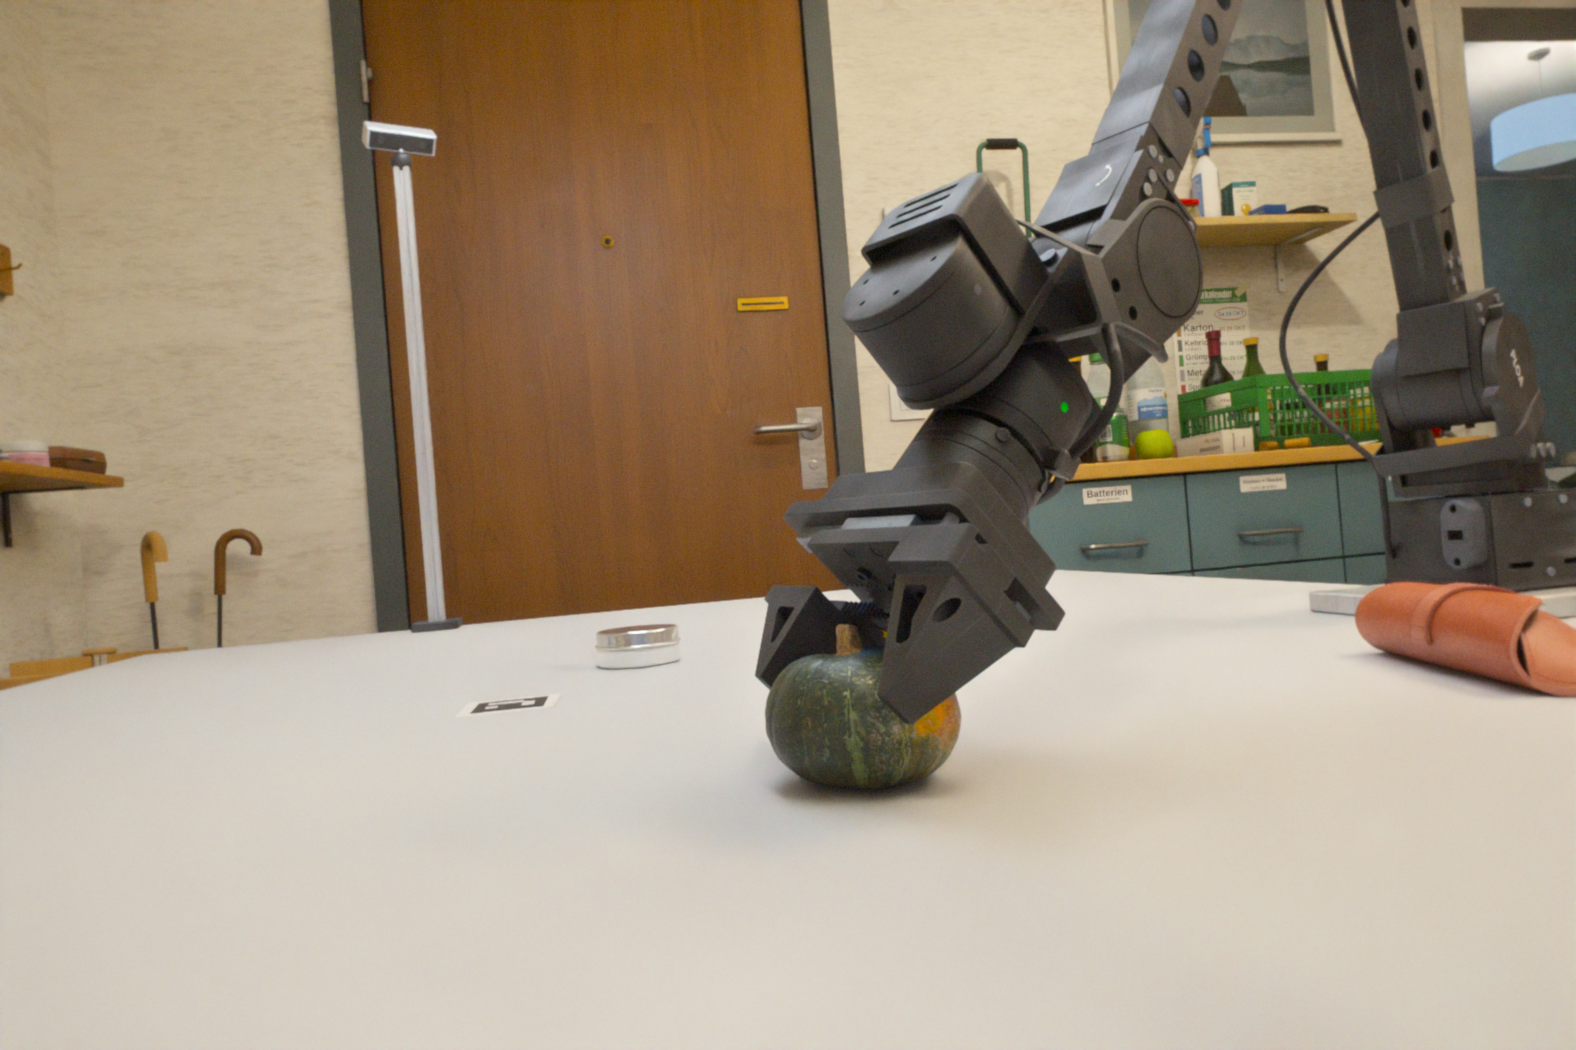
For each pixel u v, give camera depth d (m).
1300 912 0.243
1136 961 0.224
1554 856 0.266
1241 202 2.576
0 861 0.384
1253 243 2.652
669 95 2.427
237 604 2.241
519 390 2.354
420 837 0.370
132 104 2.226
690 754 0.474
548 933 0.268
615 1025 0.214
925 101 2.536
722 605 1.456
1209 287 2.659
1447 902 0.243
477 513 2.332
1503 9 2.826
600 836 0.353
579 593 2.367
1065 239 0.472
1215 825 0.312
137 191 2.224
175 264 2.234
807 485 2.463
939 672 0.357
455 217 2.337
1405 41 0.694
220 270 2.249
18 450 1.721
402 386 2.310
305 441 2.272
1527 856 0.268
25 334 2.041
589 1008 0.223
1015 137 2.575
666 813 0.375
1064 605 1.051
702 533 2.419
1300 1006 0.199
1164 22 0.545
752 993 0.223
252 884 0.330
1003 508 0.390
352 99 2.291
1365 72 0.713
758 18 2.468
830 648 0.440
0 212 1.987
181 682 0.987
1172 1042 0.190
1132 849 0.297
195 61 2.250
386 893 0.311
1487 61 5.387
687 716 0.575
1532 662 0.456
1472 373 0.706
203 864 0.358
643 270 2.408
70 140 2.204
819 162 2.472
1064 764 0.401
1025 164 2.491
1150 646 0.706
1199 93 0.532
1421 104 0.705
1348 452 2.138
